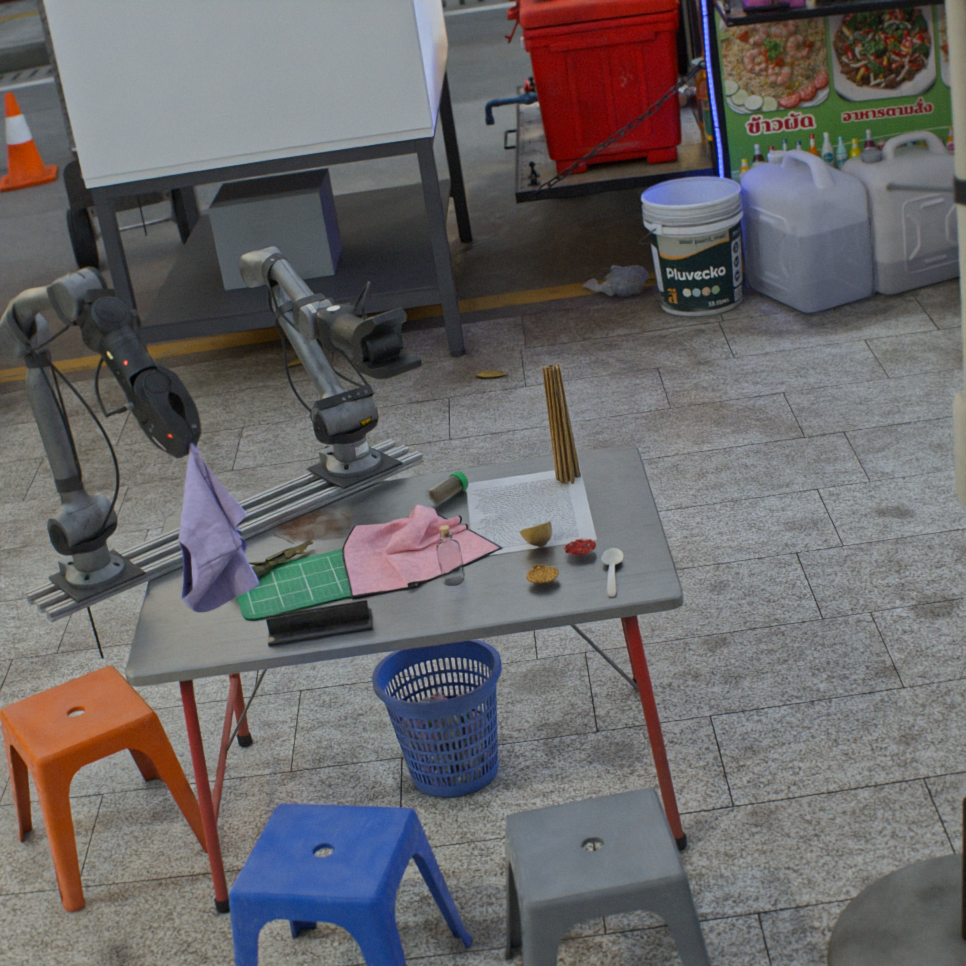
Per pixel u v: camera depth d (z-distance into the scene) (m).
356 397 3.227
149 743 3.056
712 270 5.189
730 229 5.165
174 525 3.226
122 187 5.028
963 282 2.038
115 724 3.034
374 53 4.826
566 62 5.374
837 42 5.205
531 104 6.185
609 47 5.350
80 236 6.544
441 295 5.161
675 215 5.117
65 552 2.949
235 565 2.654
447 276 5.135
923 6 5.143
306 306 3.160
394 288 5.184
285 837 2.663
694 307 5.249
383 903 2.516
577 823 2.591
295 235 5.336
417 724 3.181
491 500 3.122
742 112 5.315
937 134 5.322
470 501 3.131
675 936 2.469
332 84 4.868
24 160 8.183
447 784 3.187
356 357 3.002
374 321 2.916
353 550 3.012
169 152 4.963
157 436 2.608
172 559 3.050
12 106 8.111
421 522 2.997
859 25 5.179
